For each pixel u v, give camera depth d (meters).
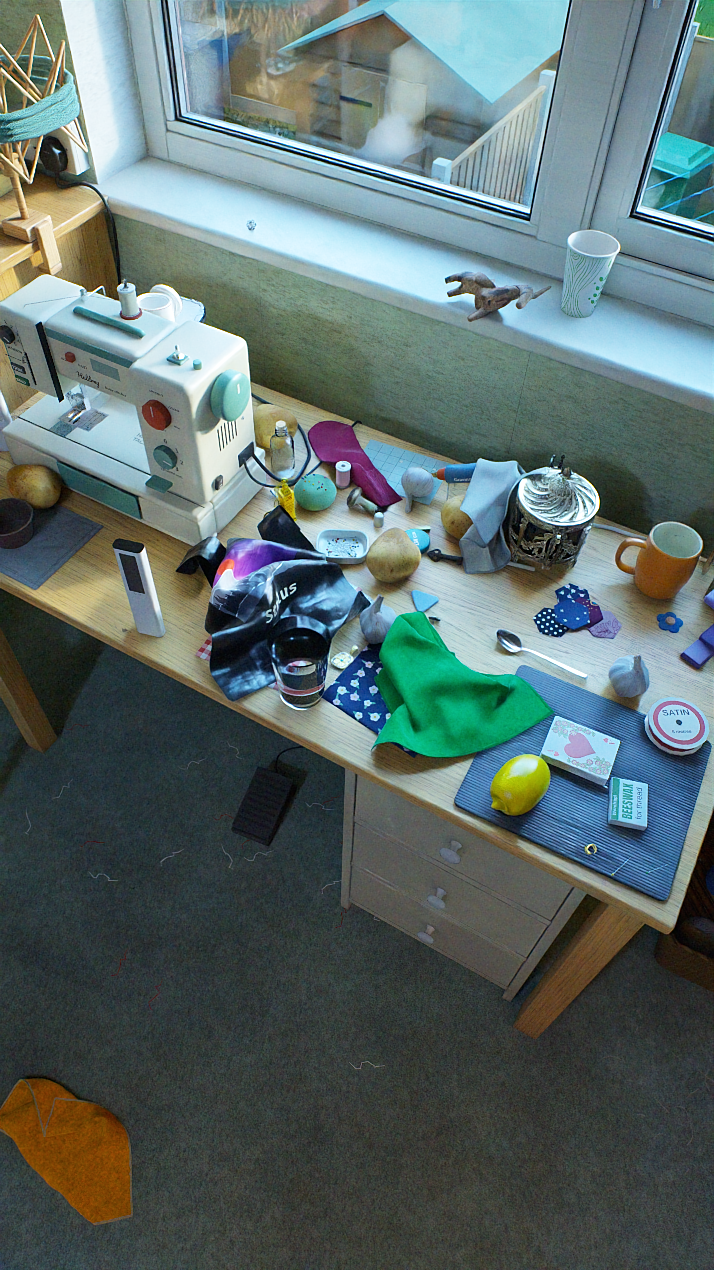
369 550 1.231
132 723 1.948
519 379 1.392
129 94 1.524
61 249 1.512
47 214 1.478
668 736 1.079
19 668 1.683
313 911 1.695
